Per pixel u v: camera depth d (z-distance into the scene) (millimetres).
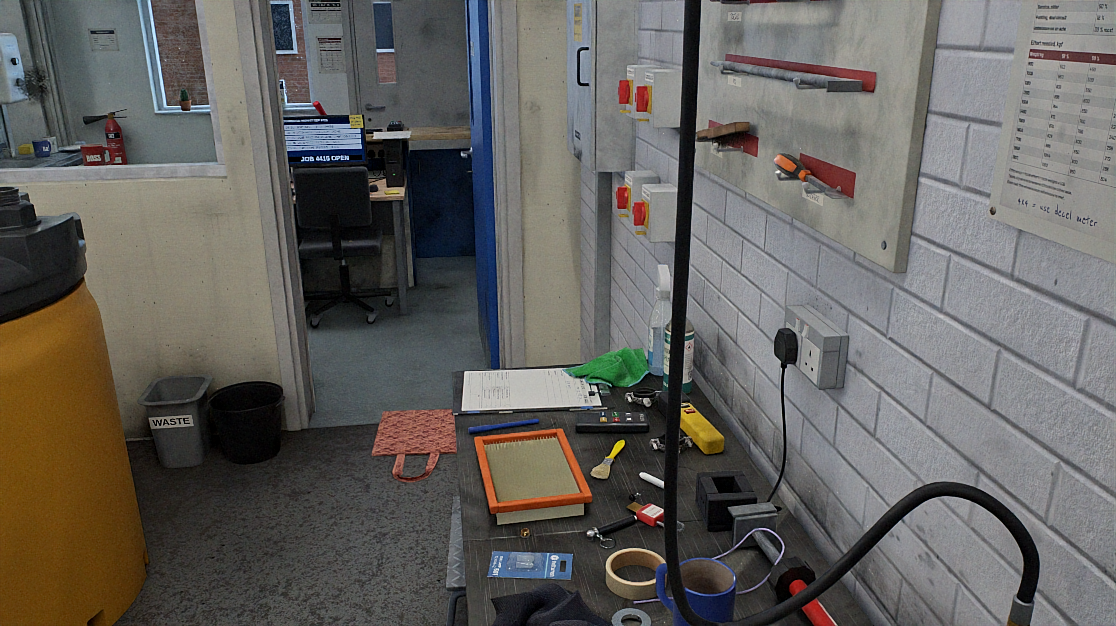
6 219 2182
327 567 2786
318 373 4305
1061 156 811
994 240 919
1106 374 773
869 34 1120
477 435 1709
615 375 1919
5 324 2126
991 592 958
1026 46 850
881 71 1095
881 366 1173
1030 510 885
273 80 3363
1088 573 809
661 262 2313
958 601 1022
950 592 1038
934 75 1012
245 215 3396
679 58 2042
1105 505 783
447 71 6769
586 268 3517
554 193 3544
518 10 3290
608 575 1245
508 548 1345
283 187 3452
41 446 2232
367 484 3278
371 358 4488
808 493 1437
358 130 5140
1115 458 768
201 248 3414
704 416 1781
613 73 2456
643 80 2189
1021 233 876
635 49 2443
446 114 6876
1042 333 853
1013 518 798
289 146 5114
